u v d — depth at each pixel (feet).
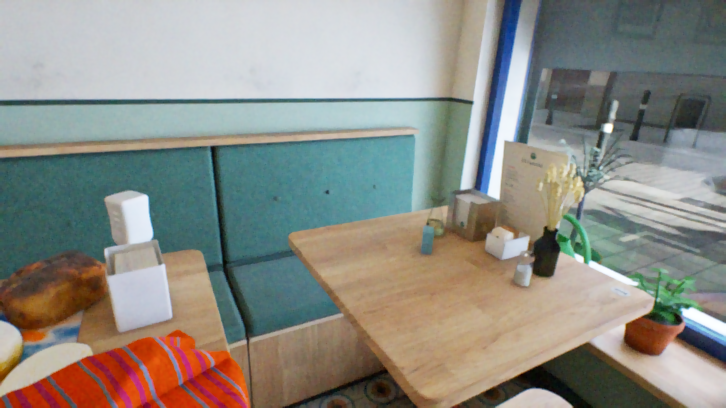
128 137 4.233
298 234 3.860
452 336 2.518
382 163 5.613
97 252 4.209
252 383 4.258
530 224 3.731
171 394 1.996
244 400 1.994
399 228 4.104
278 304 4.263
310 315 4.255
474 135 5.915
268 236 5.085
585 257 4.269
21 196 3.779
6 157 3.683
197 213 4.591
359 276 3.164
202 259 3.314
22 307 2.310
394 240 3.825
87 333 2.400
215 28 4.267
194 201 4.540
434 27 5.525
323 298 4.405
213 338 2.405
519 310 2.818
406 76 5.583
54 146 3.807
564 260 3.581
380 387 5.218
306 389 4.668
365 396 5.072
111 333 2.409
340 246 3.653
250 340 4.015
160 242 4.482
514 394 5.205
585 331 2.625
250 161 4.722
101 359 2.021
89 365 2.026
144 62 4.071
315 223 5.358
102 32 3.828
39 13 3.572
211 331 2.465
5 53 3.557
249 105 4.709
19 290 2.325
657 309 3.766
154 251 2.663
